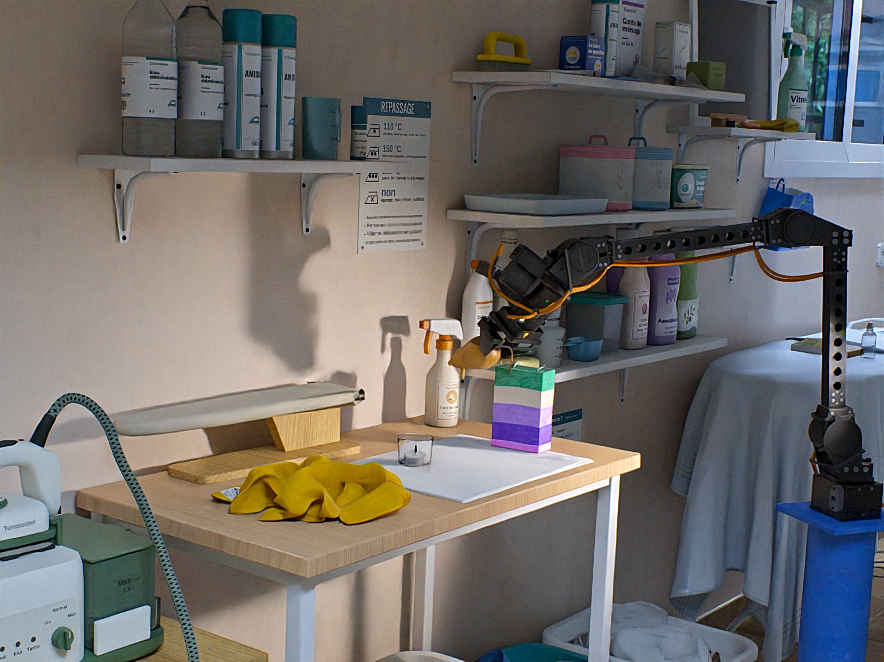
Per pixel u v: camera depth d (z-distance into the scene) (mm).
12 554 1705
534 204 2696
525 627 3256
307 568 1832
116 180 2129
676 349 3181
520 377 2491
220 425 2206
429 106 2726
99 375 2154
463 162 2842
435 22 2713
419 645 2847
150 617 1815
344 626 2714
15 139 1981
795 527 3477
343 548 1885
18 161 1990
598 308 3348
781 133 3631
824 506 2522
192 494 2128
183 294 2273
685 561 3467
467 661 3077
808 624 2542
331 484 2072
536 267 2345
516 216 2708
